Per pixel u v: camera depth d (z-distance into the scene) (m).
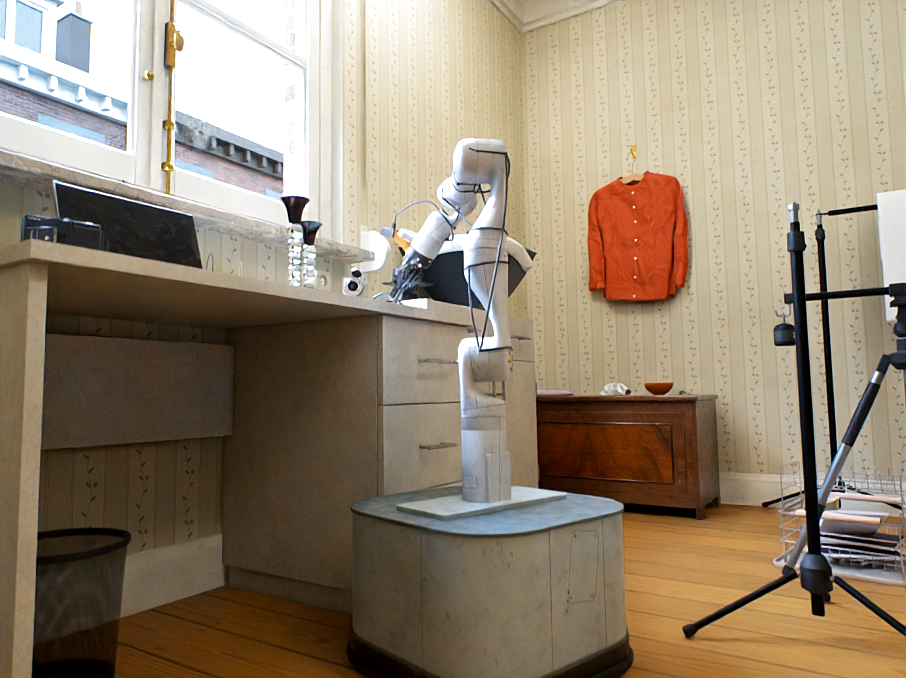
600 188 3.343
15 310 0.900
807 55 2.905
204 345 1.731
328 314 1.537
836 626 1.429
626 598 1.635
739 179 3.027
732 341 3.000
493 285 1.236
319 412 1.621
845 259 2.776
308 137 2.264
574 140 3.494
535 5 3.610
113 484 1.553
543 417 2.972
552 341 3.490
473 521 1.141
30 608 0.864
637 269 3.201
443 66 2.962
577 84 3.505
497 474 1.282
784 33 2.962
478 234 1.317
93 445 1.466
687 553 2.073
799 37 2.927
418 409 1.633
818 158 2.855
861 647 1.313
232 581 1.770
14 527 0.862
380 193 2.508
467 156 1.317
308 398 1.644
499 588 1.040
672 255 3.140
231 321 1.660
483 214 1.339
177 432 1.648
